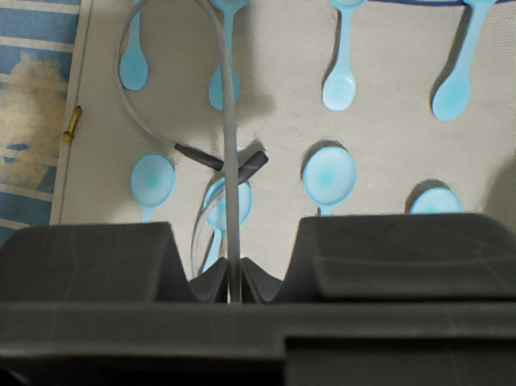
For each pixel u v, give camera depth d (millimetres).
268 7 298
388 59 288
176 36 314
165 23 313
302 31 296
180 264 53
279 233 323
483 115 282
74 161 344
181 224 336
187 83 318
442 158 292
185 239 338
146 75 316
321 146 307
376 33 287
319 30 294
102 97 331
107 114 332
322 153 300
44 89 341
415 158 295
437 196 292
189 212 333
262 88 308
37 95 343
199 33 310
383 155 299
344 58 283
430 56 282
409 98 290
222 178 313
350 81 288
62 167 347
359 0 279
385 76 290
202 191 329
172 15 311
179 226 337
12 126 351
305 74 301
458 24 277
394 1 281
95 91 331
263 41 303
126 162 336
